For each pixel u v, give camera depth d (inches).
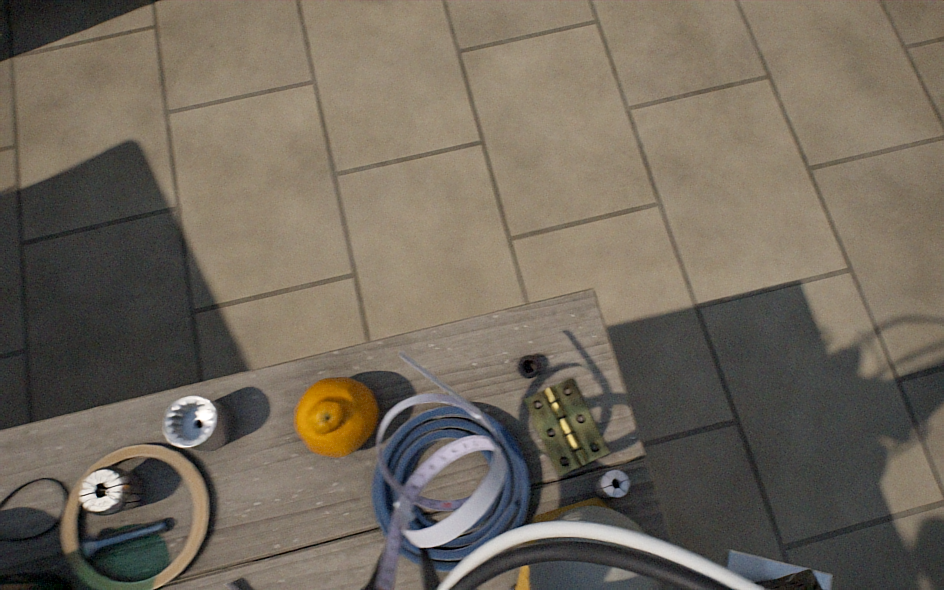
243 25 68.87
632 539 9.73
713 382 58.22
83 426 26.19
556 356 26.86
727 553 24.45
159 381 58.52
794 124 65.30
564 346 26.97
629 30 68.46
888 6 69.17
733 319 59.80
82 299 60.67
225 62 67.63
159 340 59.56
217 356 59.12
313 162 64.44
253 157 64.61
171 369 58.82
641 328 59.61
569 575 19.80
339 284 60.94
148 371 58.78
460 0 69.61
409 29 68.64
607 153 64.56
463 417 26.19
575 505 24.18
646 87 66.57
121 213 63.03
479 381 26.58
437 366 26.77
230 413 26.21
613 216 62.69
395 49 67.98
